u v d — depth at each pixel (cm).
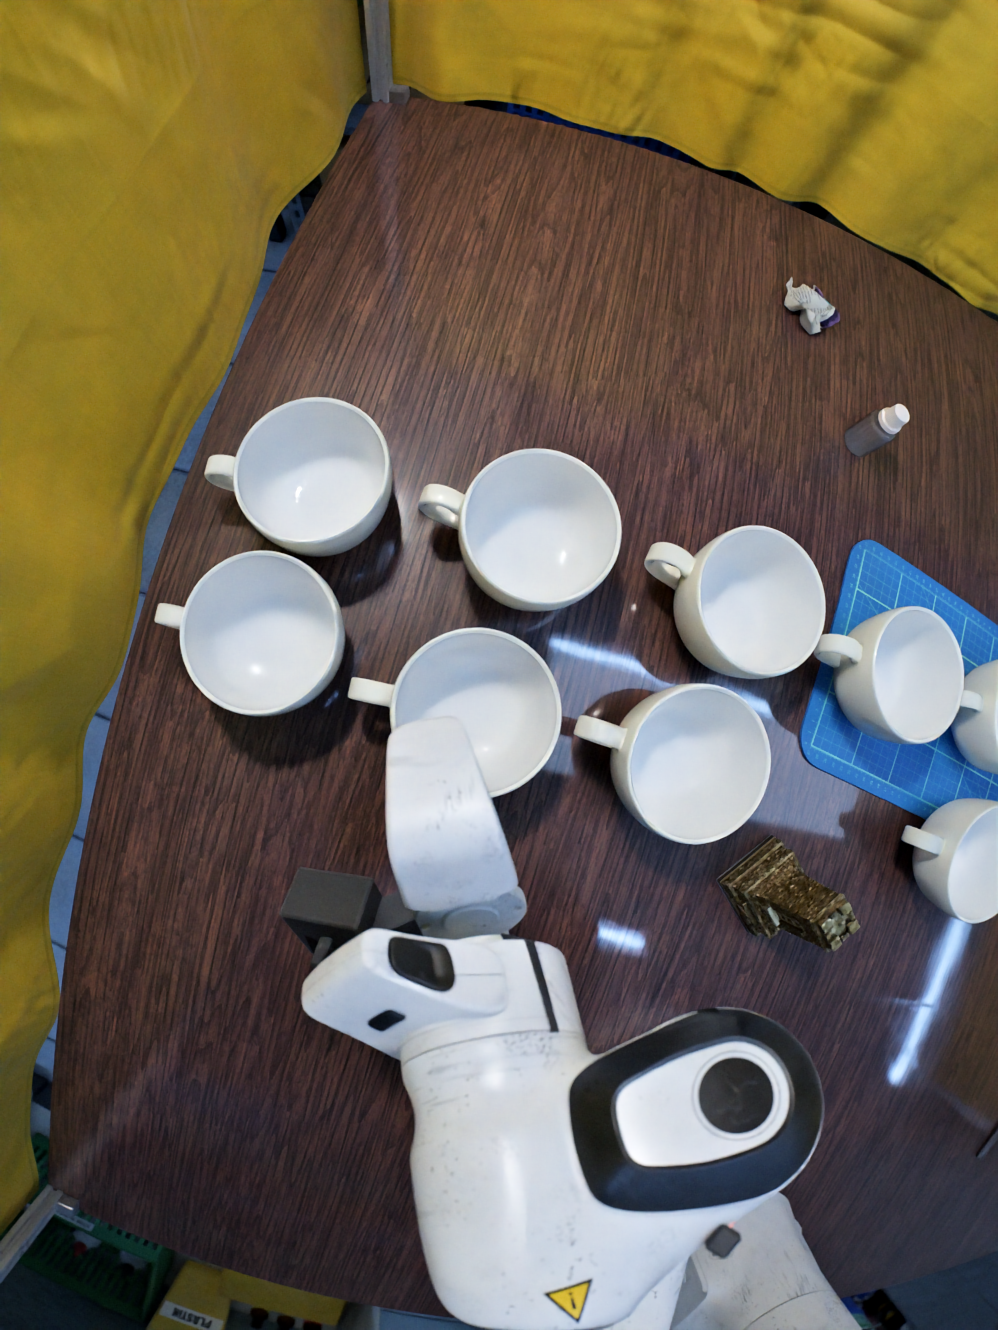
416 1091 21.9
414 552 46.5
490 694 44.6
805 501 47.1
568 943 43.5
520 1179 16.7
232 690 42.1
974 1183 38.7
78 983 42.9
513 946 25.3
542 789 44.7
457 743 28.0
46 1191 39.0
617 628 45.9
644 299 49.0
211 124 31.7
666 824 40.9
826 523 46.9
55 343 28.2
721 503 47.0
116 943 43.3
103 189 25.1
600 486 39.3
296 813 44.5
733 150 48.0
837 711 44.9
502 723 44.3
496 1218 15.7
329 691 45.5
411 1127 41.7
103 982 42.9
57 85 18.0
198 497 47.0
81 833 122.8
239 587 43.0
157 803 44.6
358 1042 42.6
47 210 22.6
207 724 45.2
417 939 24.0
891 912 43.3
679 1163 15.4
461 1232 15.7
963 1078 40.9
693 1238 14.4
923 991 42.3
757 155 47.6
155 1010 42.7
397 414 47.7
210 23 26.3
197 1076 42.1
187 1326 75.9
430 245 49.5
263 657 44.8
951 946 42.7
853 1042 42.0
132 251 30.1
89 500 37.4
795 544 38.5
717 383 48.2
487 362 48.2
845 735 44.7
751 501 47.0
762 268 49.7
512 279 49.1
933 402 48.4
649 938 43.5
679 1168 15.2
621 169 50.9
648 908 43.7
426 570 46.4
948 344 49.3
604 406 47.8
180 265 35.5
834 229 50.6
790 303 48.5
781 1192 40.1
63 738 41.7
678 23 35.5
